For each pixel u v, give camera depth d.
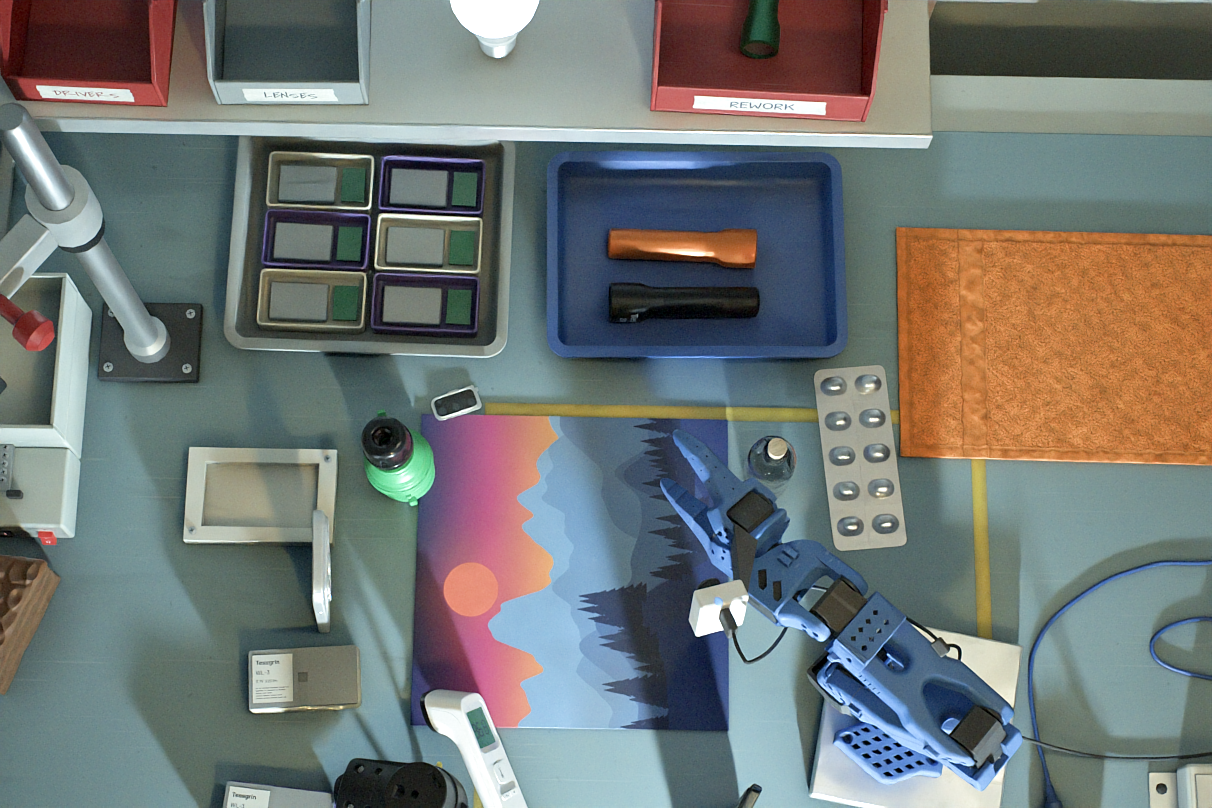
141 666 1.678
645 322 1.757
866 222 1.788
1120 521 1.722
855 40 1.446
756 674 1.684
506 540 1.707
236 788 1.630
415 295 1.750
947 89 1.825
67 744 1.661
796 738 1.671
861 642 1.455
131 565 1.700
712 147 1.804
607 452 1.728
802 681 1.683
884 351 1.758
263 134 1.444
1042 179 1.801
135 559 1.701
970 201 1.795
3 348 1.685
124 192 1.786
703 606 1.416
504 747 1.665
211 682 1.676
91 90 1.406
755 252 1.742
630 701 1.674
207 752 1.661
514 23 1.357
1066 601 1.703
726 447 1.731
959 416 1.739
